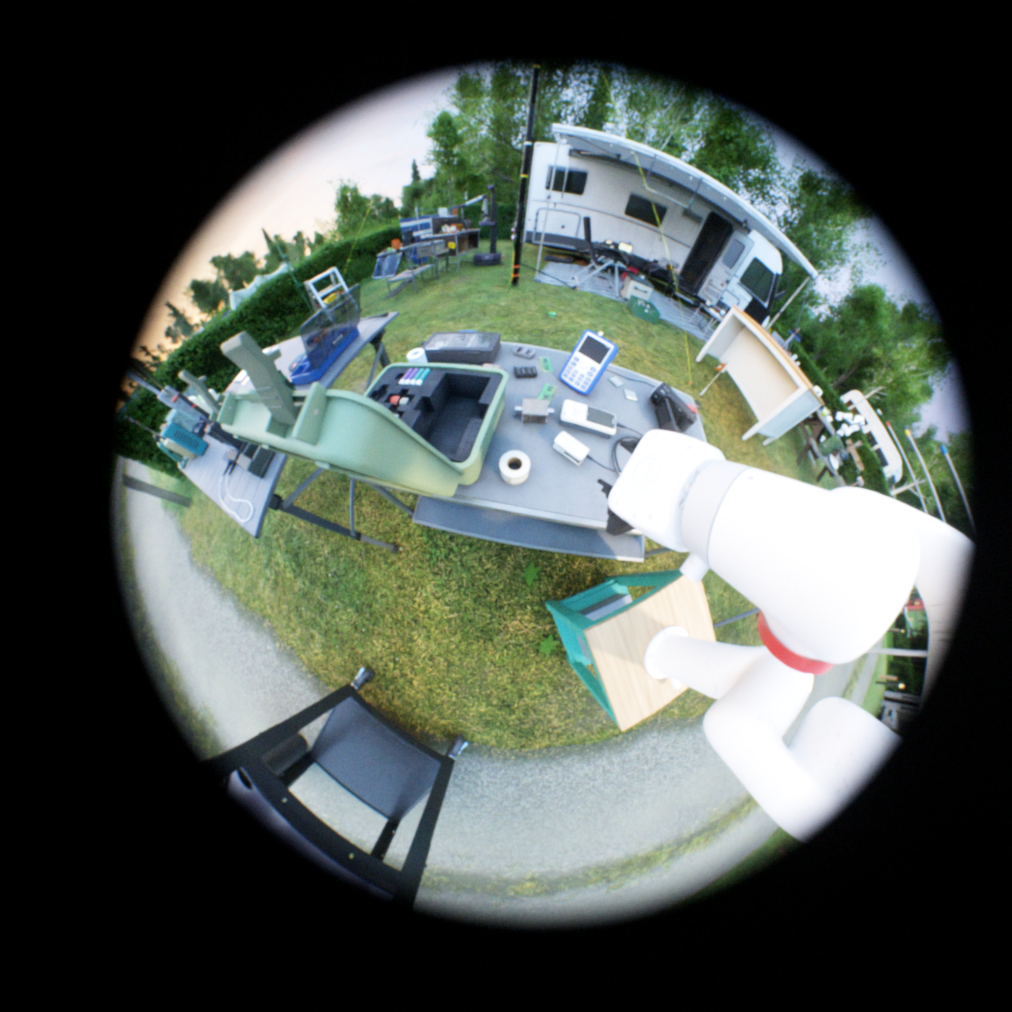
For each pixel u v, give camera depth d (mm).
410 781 278
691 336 2316
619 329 1828
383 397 355
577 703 700
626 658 344
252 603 469
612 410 500
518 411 458
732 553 84
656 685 320
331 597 682
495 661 747
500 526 766
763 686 97
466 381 392
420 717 559
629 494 203
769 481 75
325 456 76
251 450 181
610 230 2202
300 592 629
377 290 1967
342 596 684
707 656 221
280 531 705
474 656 741
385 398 334
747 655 163
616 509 214
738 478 94
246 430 64
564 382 512
